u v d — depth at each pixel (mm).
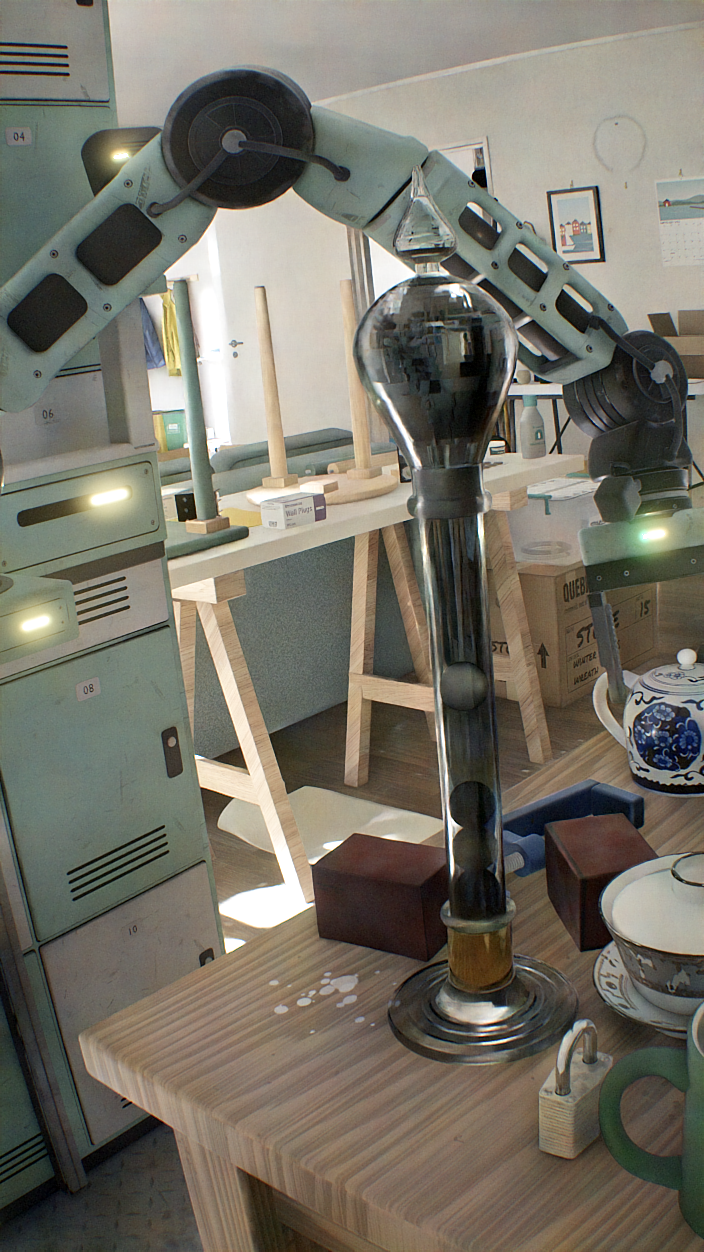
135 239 779
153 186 750
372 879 664
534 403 2696
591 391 840
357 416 2465
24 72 1088
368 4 4369
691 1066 403
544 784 891
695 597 4254
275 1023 613
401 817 2652
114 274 795
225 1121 533
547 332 816
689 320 5273
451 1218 449
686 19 4743
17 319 811
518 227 790
